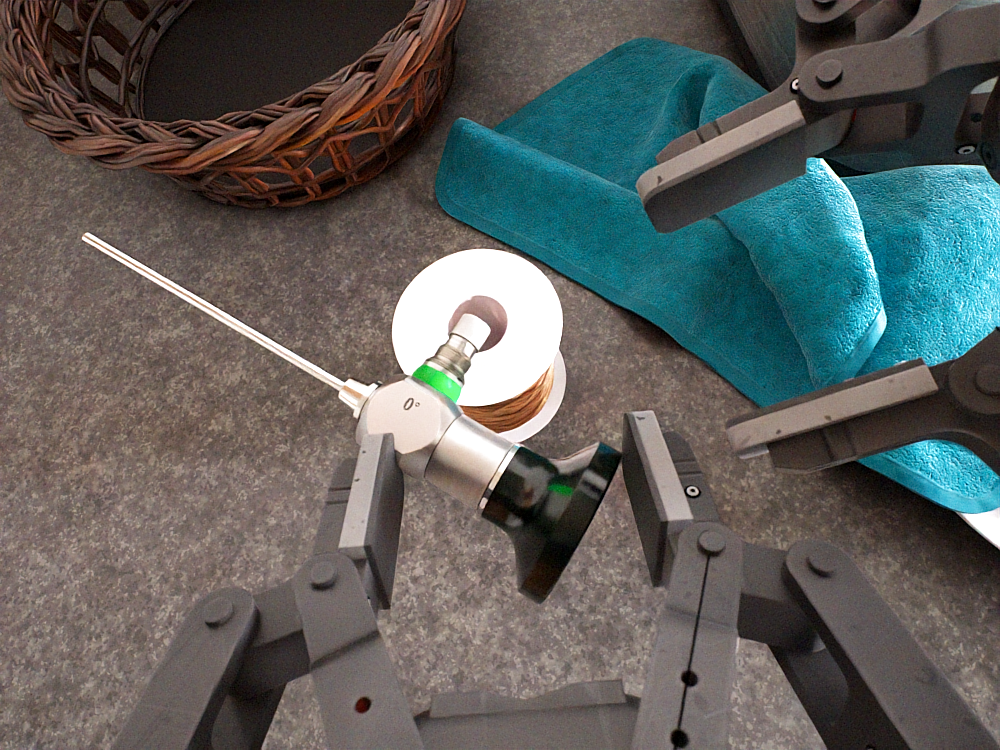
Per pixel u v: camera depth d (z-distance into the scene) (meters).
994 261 0.249
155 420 0.304
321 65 0.360
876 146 0.144
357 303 0.314
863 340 0.248
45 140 0.379
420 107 0.326
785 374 0.274
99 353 0.321
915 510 0.251
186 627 0.111
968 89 0.122
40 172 0.370
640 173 0.308
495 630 0.253
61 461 0.302
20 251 0.351
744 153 0.137
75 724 0.258
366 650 0.100
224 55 0.372
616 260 0.302
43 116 0.278
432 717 0.097
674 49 0.338
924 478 0.234
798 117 0.133
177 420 0.302
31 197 0.364
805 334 0.255
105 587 0.277
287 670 0.119
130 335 0.323
